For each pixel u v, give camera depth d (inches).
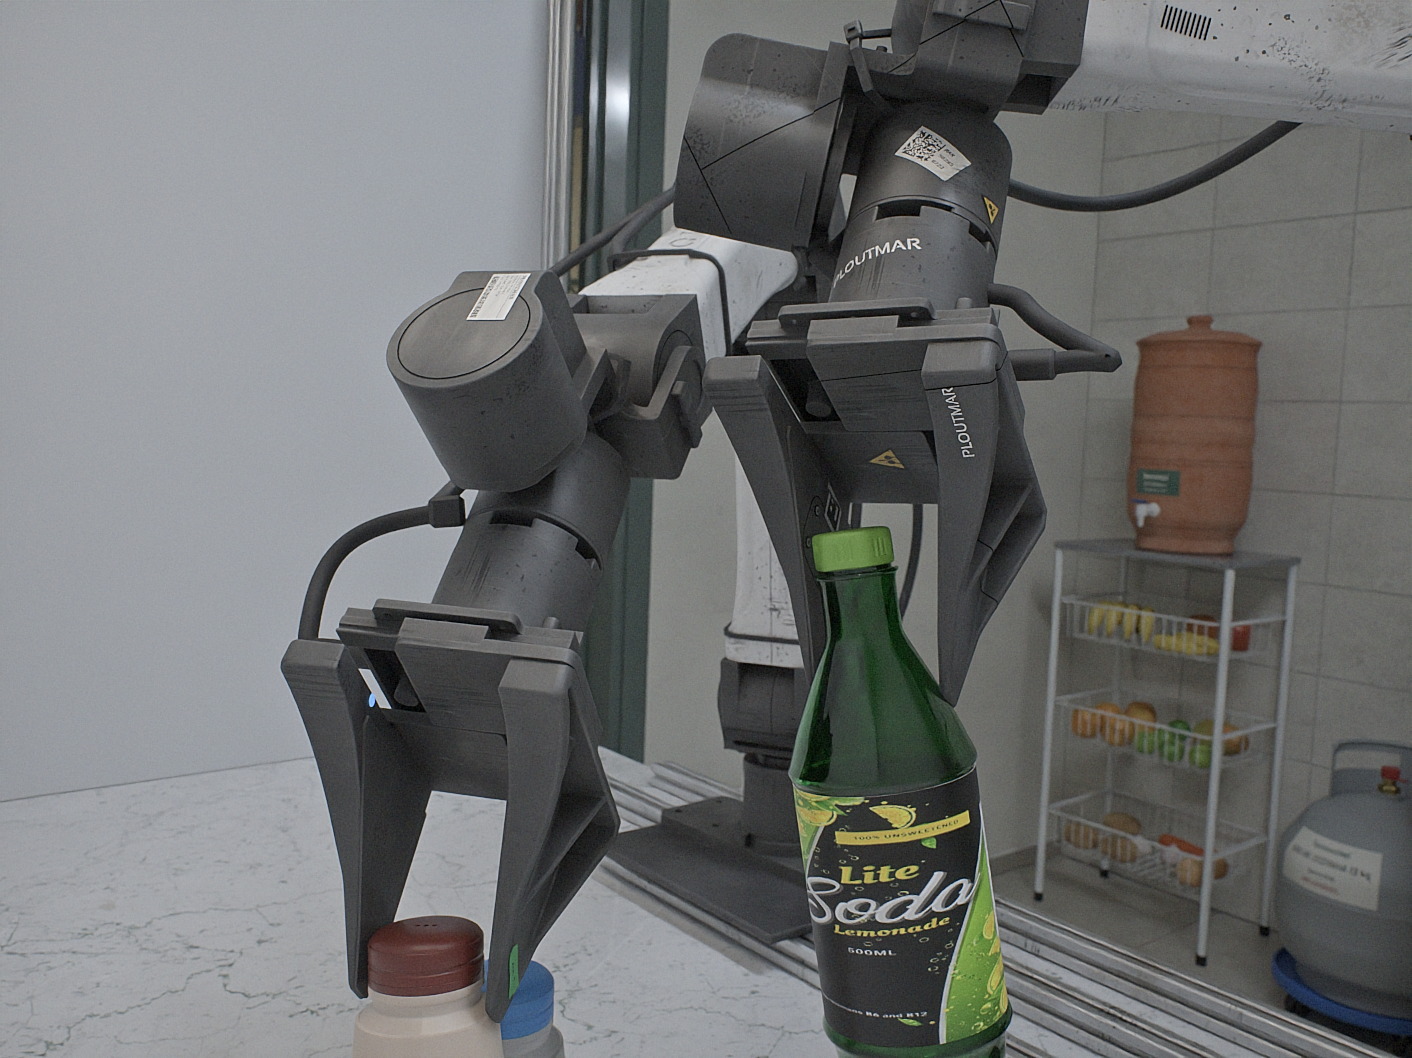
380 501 44.92
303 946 28.55
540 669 14.48
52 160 37.26
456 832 36.76
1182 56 16.38
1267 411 106.60
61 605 38.53
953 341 13.95
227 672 41.98
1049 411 117.29
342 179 42.94
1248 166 107.44
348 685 15.17
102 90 37.95
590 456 18.36
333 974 27.19
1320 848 87.27
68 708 38.93
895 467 16.88
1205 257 110.82
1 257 36.65
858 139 18.30
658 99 85.17
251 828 36.44
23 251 36.99
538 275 16.76
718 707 31.94
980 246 16.46
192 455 40.61
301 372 42.65
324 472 43.49
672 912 31.35
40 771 38.58
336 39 42.37
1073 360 15.43
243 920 29.87
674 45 86.03
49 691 38.54
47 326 37.58
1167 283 113.86
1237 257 108.43
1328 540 102.75
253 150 40.96
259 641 42.58
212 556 41.31
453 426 16.05
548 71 47.48
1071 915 108.93
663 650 90.31
